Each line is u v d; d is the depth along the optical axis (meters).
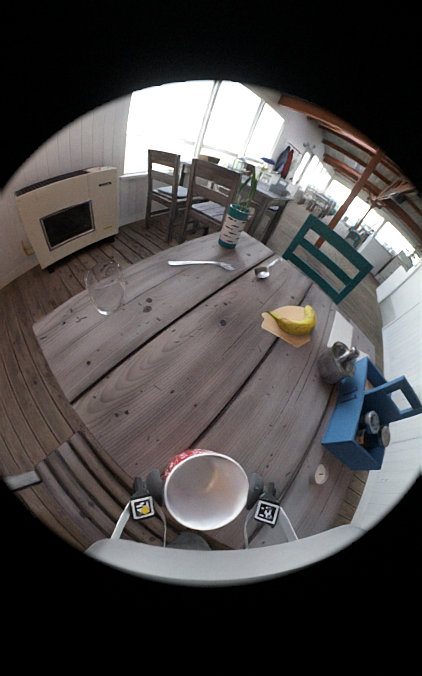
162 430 0.228
